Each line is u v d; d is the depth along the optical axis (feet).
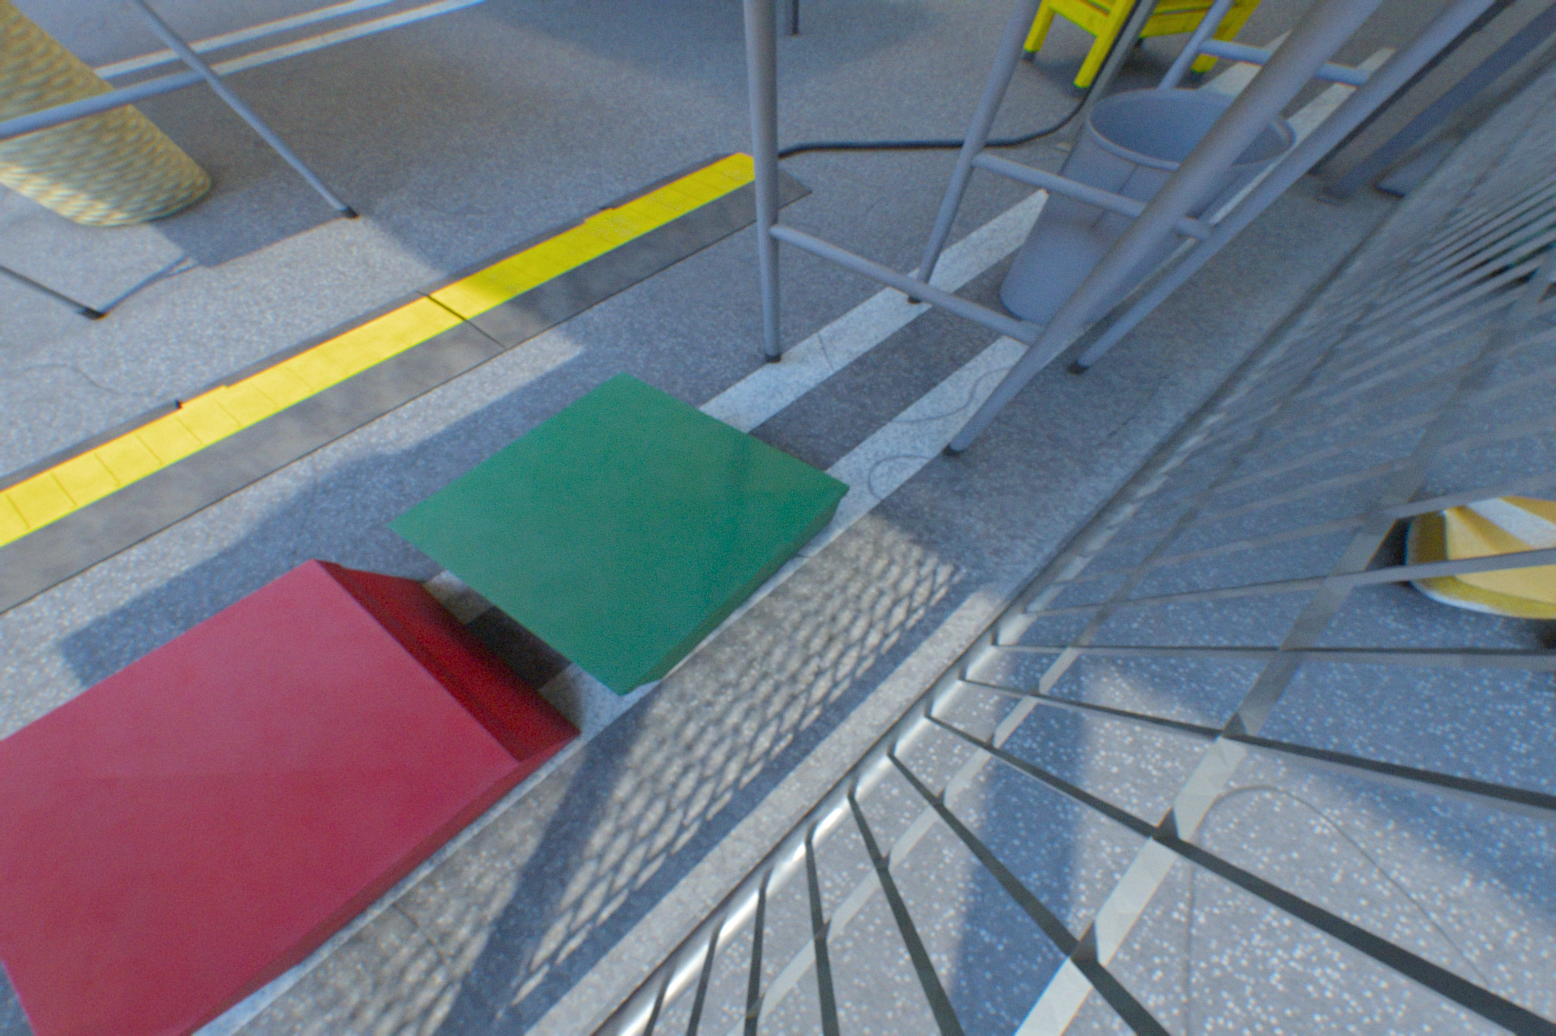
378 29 4.323
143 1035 0.953
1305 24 0.636
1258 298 2.485
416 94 3.720
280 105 3.673
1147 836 0.436
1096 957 0.388
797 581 1.805
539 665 1.677
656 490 1.525
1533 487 0.463
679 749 1.545
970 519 1.915
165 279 2.711
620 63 3.915
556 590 1.374
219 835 1.109
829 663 1.663
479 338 2.379
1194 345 2.337
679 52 3.994
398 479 2.051
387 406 2.222
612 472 1.560
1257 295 2.495
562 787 1.501
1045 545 1.857
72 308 2.474
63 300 2.433
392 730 1.208
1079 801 0.539
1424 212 1.757
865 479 2.008
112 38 4.337
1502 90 3.458
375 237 2.862
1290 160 1.281
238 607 1.367
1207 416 1.540
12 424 2.231
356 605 1.364
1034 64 3.779
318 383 2.206
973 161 1.759
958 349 2.352
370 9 4.557
